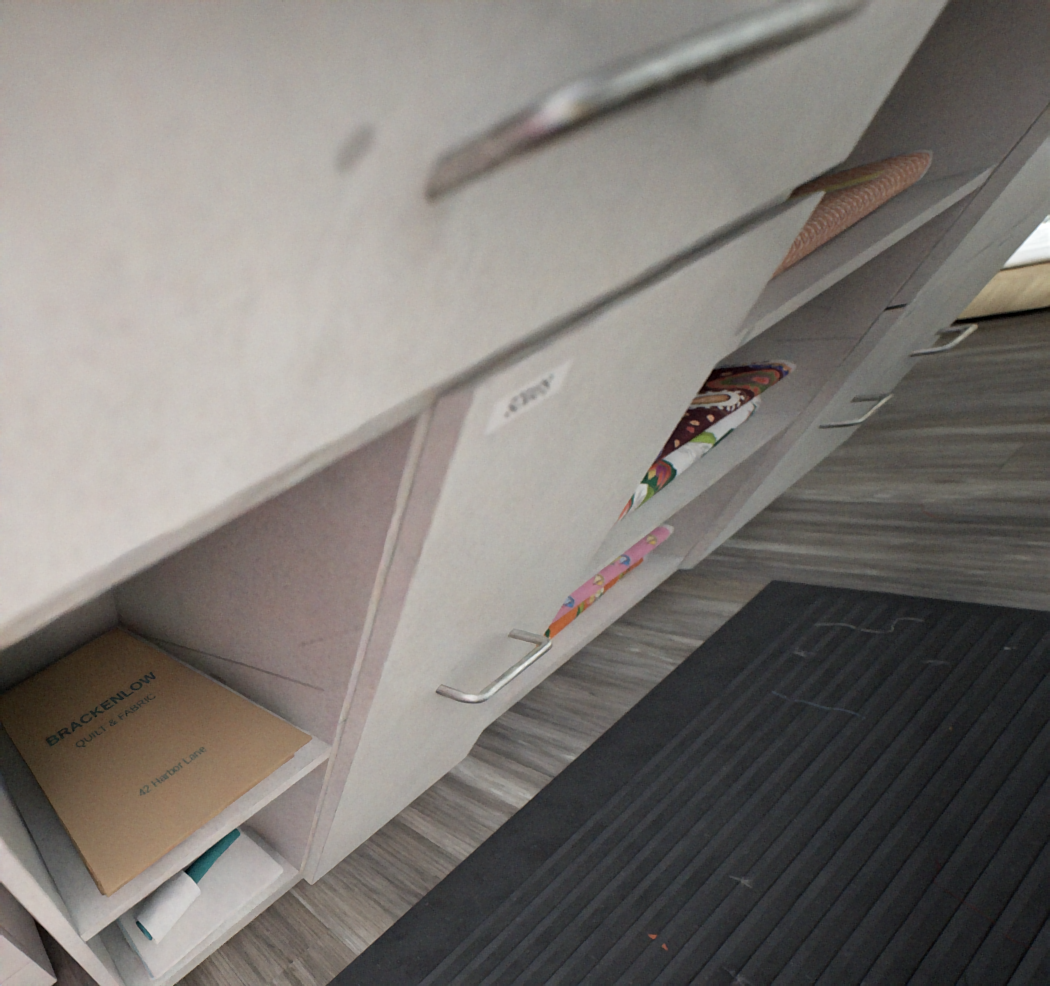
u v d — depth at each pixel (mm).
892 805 528
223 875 584
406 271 142
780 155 215
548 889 576
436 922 593
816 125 217
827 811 544
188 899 540
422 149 123
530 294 178
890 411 1079
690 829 574
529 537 318
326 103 105
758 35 117
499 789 703
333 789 438
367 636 308
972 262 590
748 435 618
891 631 679
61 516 127
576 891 565
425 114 118
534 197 152
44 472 118
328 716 376
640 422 307
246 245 113
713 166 193
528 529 309
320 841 513
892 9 198
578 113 106
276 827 578
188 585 466
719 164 195
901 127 491
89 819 363
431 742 503
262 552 346
